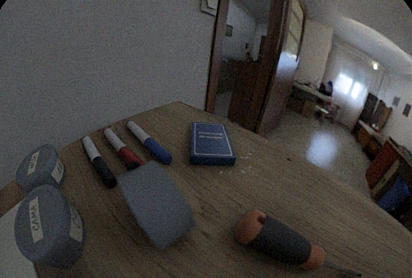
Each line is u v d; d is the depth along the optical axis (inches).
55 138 7.08
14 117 3.02
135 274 2.77
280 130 78.72
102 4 4.68
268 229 3.57
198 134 8.58
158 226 2.72
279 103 65.31
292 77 61.40
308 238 4.06
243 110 62.96
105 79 9.05
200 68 17.72
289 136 74.09
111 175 5.29
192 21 12.13
